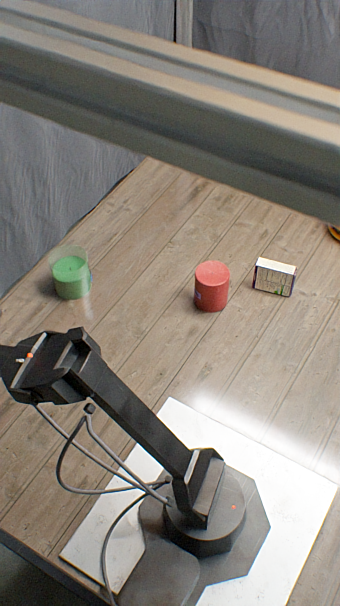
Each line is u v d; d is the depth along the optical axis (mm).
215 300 1255
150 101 202
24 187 1243
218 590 930
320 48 1366
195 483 859
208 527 909
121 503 1018
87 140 1362
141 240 1430
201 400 1153
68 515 1015
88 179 1432
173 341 1242
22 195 1245
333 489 1030
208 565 945
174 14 1479
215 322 1272
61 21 227
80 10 1168
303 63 1416
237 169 202
